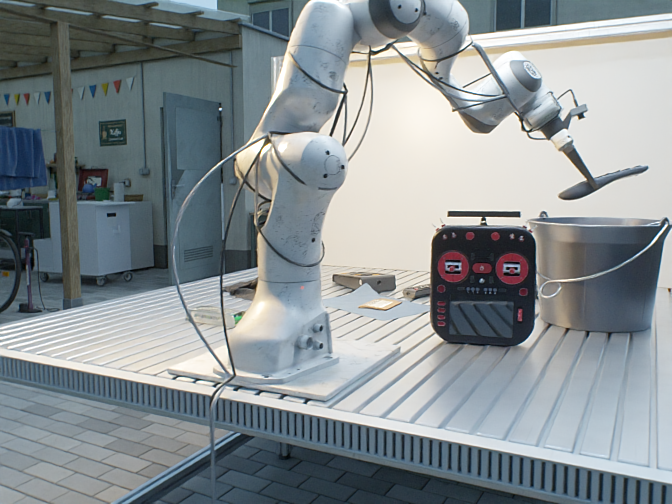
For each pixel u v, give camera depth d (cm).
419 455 79.6
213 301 165.4
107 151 810.4
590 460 71.8
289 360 99.2
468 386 96.7
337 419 84.4
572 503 75.3
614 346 119.5
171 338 126.8
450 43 120.6
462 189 208.6
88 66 804.5
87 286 652.6
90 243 642.5
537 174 197.1
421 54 127.0
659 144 180.9
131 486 225.2
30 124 881.1
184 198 658.7
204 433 272.1
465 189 208.1
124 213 673.4
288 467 239.6
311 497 216.9
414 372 103.8
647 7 1019.2
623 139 185.1
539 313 152.9
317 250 105.3
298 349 100.9
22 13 465.2
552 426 80.9
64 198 505.3
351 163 226.2
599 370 108.5
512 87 130.9
